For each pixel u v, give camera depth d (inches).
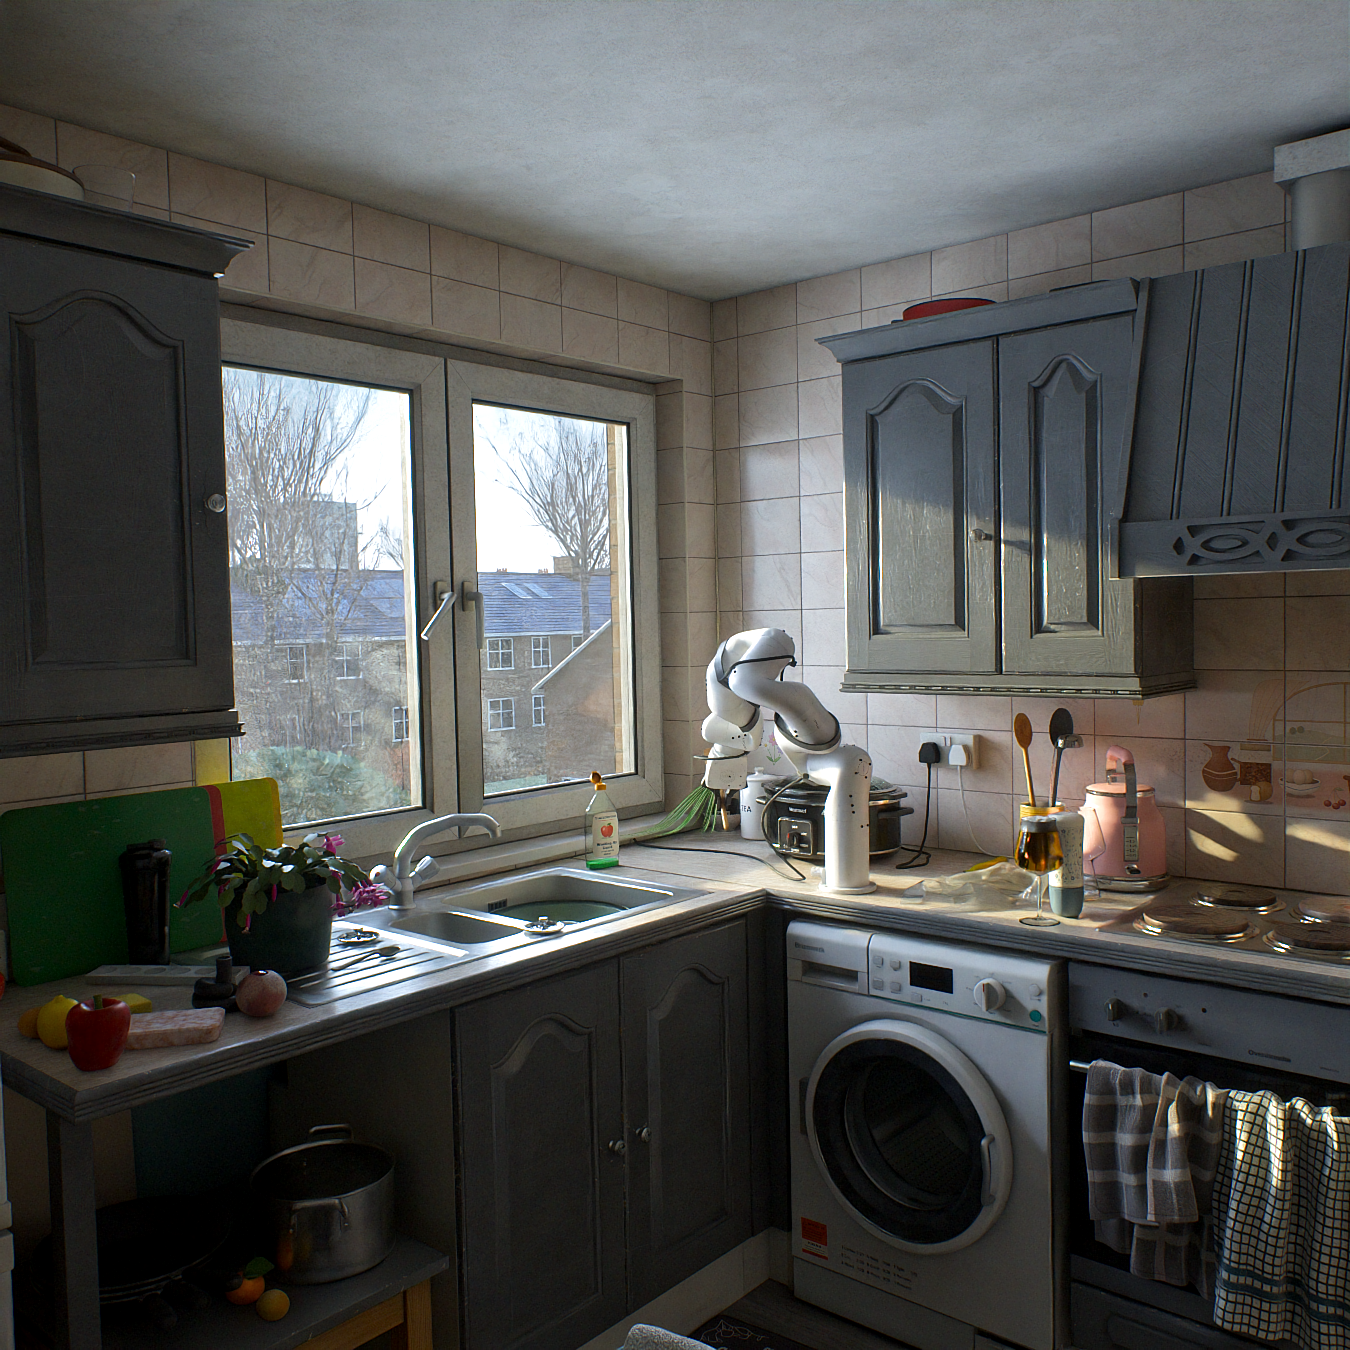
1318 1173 77.46
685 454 135.87
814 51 77.54
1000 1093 93.40
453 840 117.34
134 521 77.00
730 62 78.82
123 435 76.40
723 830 136.25
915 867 115.03
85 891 86.07
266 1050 71.22
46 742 73.04
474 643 117.77
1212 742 105.86
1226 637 104.71
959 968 94.87
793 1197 106.53
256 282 96.82
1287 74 82.44
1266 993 82.08
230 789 95.34
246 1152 97.56
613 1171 94.18
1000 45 77.28
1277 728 102.42
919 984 97.16
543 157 94.25
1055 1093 91.59
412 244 108.00
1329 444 84.16
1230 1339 83.96
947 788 122.71
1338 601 98.99
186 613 79.83
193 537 79.90
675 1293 101.64
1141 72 81.63
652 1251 97.79
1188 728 107.11
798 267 125.57
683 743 138.13
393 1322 80.13
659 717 137.91
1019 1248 92.89
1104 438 97.91
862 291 126.14
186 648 79.99
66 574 73.94
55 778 85.85
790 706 101.32
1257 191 101.39
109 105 83.20
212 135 88.64
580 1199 91.58
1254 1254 78.99
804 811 116.98
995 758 119.11
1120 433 97.06
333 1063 92.25
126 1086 65.10
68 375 73.86
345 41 74.83
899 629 111.18
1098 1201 86.79
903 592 110.42
